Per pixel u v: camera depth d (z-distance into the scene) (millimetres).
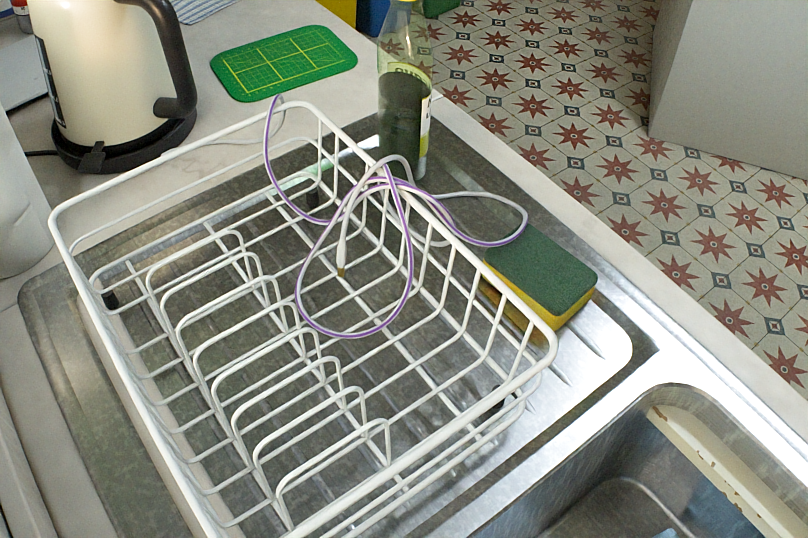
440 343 588
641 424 599
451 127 772
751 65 1855
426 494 501
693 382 556
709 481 587
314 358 577
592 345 584
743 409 538
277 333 590
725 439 550
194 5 958
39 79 814
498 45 2527
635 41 2588
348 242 662
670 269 1818
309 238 665
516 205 665
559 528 646
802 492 494
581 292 582
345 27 914
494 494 494
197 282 628
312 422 538
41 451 510
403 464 398
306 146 742
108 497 484
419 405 549
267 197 672
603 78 2404
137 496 488
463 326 556
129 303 578
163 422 505
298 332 472
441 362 576
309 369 453
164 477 501
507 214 682
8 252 602
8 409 533
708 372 562
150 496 488
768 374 563
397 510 493
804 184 2066
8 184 565
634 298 612
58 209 532
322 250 621
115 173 720
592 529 645
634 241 1883
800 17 1683
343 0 2313
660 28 2415
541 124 2214
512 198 695
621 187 2026
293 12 942
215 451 520
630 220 1936
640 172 2073
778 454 510
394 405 547
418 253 654
